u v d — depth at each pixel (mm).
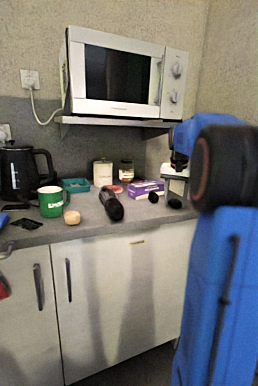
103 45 681
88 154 1170
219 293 255
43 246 644
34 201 858
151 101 810
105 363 953
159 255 863
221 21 1112
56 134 1070
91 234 674
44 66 964
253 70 977
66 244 674
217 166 216
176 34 1158
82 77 687
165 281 933
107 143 1193
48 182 942
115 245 755
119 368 1081
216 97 1192
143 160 1324
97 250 730
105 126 1157
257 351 270
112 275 796
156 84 796
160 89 765
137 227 741
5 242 572
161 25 1111
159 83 799
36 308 708
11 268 626
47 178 939
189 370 303
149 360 1124
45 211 707
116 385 1010
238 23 1023
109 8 992
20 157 818
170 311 1023
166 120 931
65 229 649
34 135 1031
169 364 1110
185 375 319
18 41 898
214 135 227
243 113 1046
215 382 283
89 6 958
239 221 235
